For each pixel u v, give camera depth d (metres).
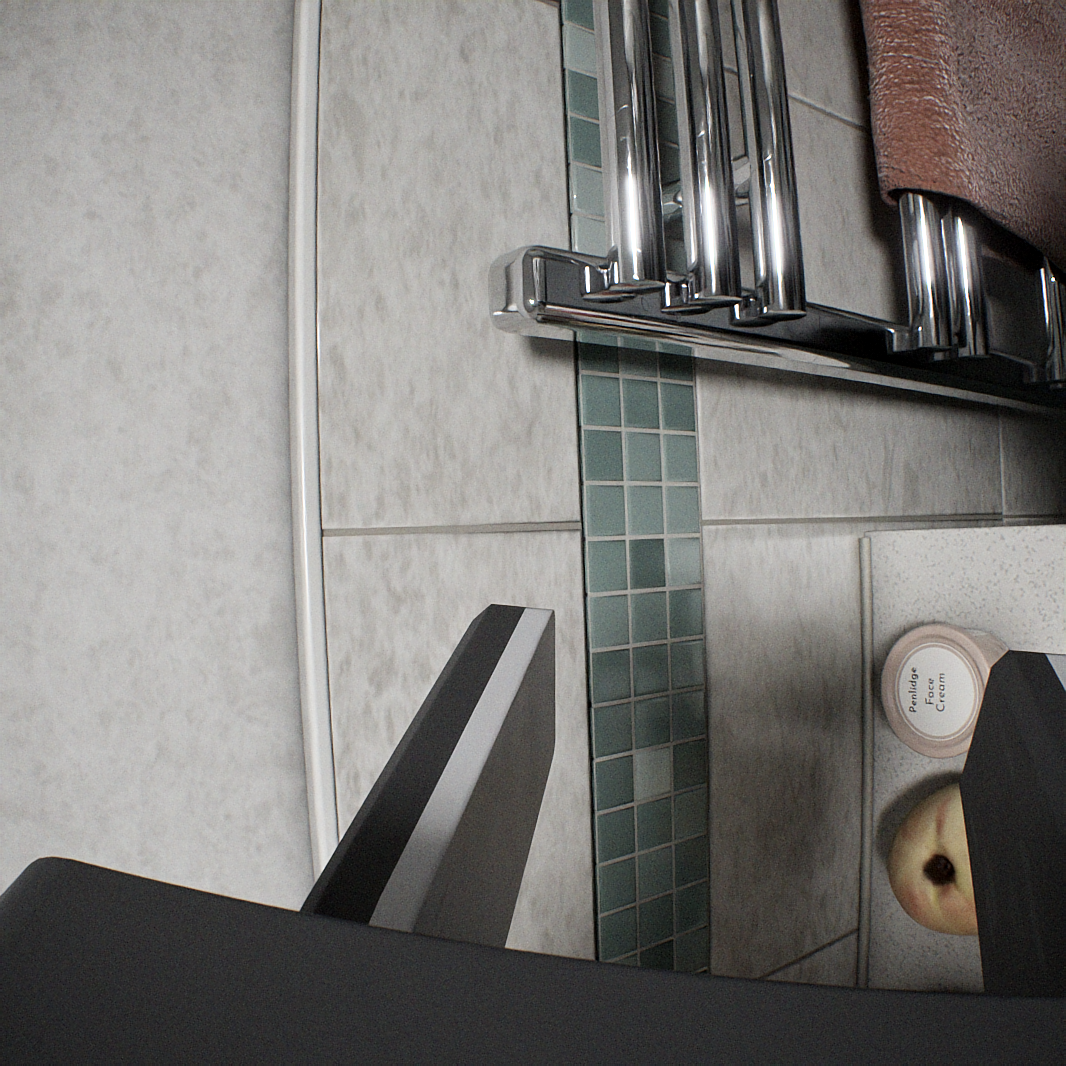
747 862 0.523
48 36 0.313
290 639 0.377
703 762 0.501
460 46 0.413
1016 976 0.080
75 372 0.326
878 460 0.601
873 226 0.606
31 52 0.309
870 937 0.586
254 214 0.367
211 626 0.357
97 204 0.328
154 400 0.344
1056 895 0.074
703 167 0.377
